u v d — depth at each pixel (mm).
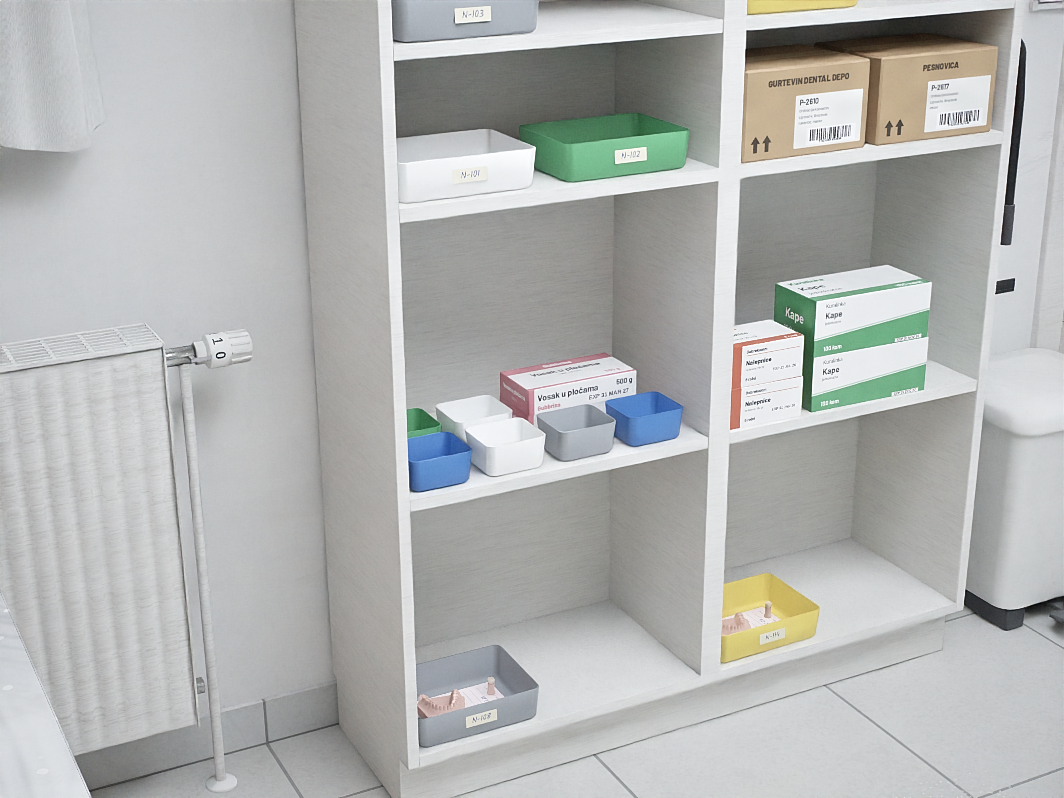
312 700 2587
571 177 2158
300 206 2319
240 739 2548
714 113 2230
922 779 2473
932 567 2797
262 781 2478
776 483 2871
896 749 2550
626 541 2684
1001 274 3004
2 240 2140
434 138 2204
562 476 2290
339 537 2433
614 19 2177
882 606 2747
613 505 2704
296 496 2467
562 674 2543
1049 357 2969
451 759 2410
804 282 2511
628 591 2708
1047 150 2958
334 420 2358
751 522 2874
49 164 2137
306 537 2498
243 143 2250
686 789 2452
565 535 2691
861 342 2483
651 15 2213
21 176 2125
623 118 2334
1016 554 2834
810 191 2698
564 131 2294
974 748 2551
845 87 2311
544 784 2466
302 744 2573
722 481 2428
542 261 2500
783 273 2727
